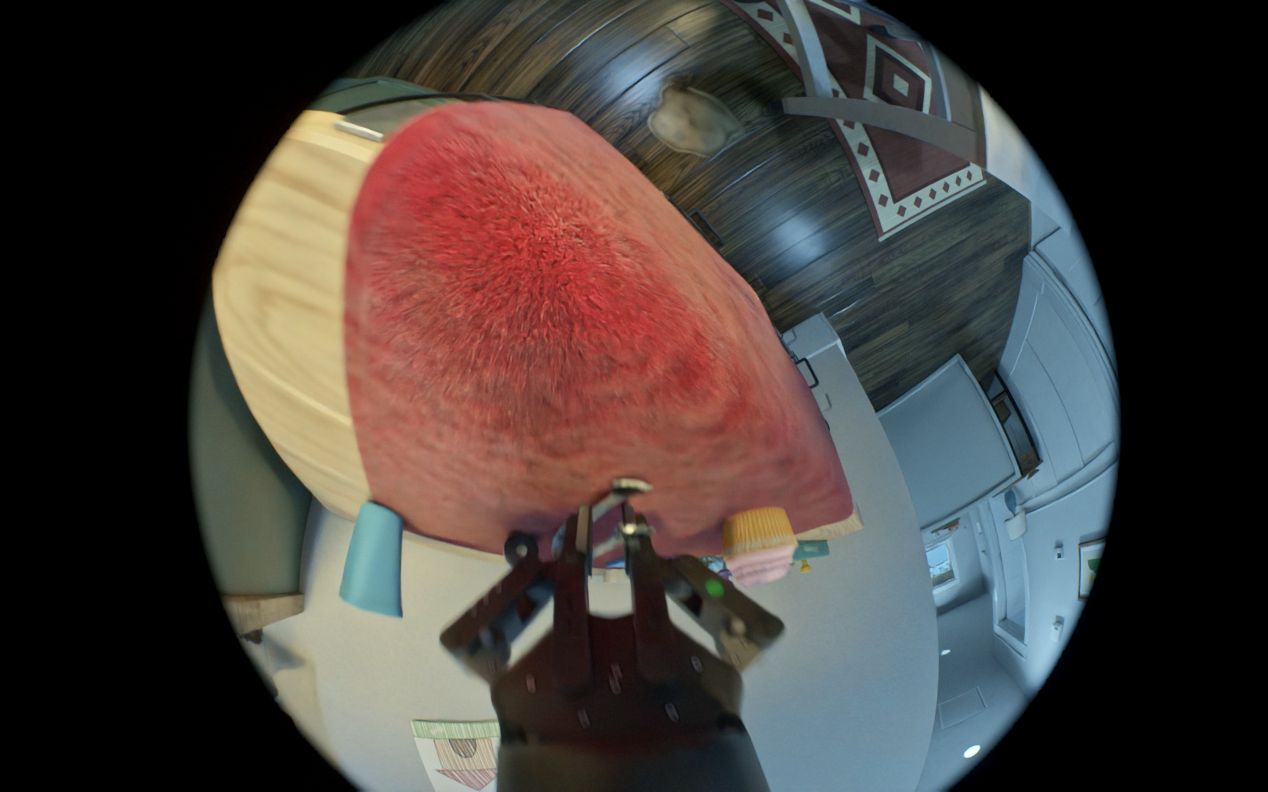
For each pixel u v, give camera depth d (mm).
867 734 264
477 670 62
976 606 2364
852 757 238
